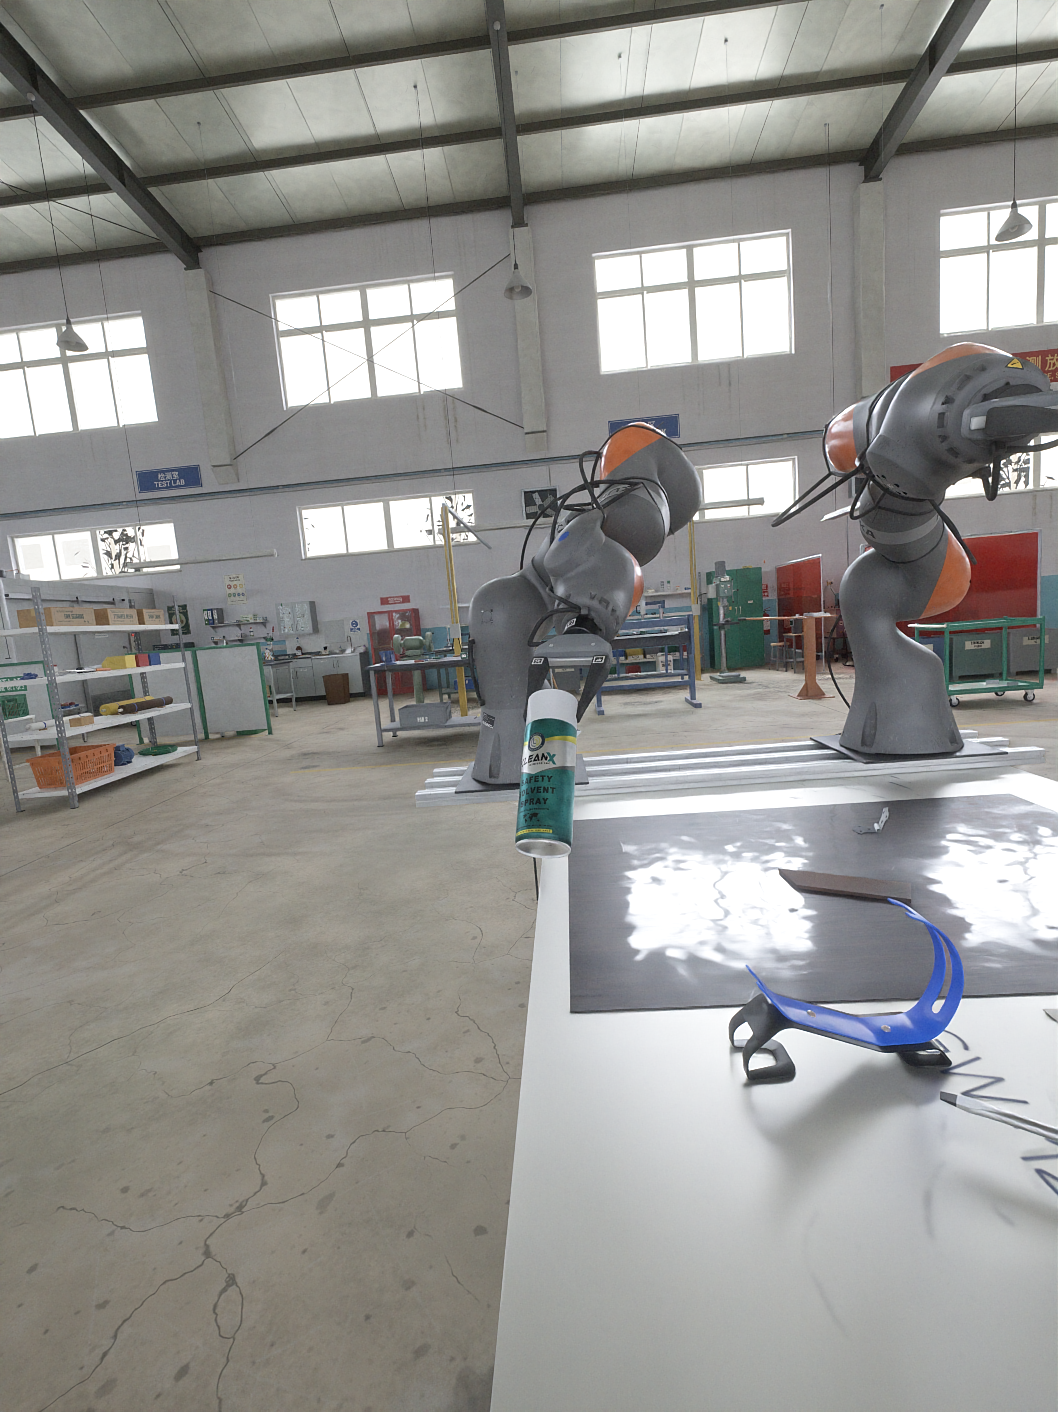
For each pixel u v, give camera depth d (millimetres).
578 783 1349
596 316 11769
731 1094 504
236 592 12782
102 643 11260
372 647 12302
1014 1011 574
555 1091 523
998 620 6621
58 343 8575
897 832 1015
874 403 944
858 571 1388
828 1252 377
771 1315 346
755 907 806
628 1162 450
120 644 11713
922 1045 515
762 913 789
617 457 1167
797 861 936
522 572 1440
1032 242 11169
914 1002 598
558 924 809
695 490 1233
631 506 1050
